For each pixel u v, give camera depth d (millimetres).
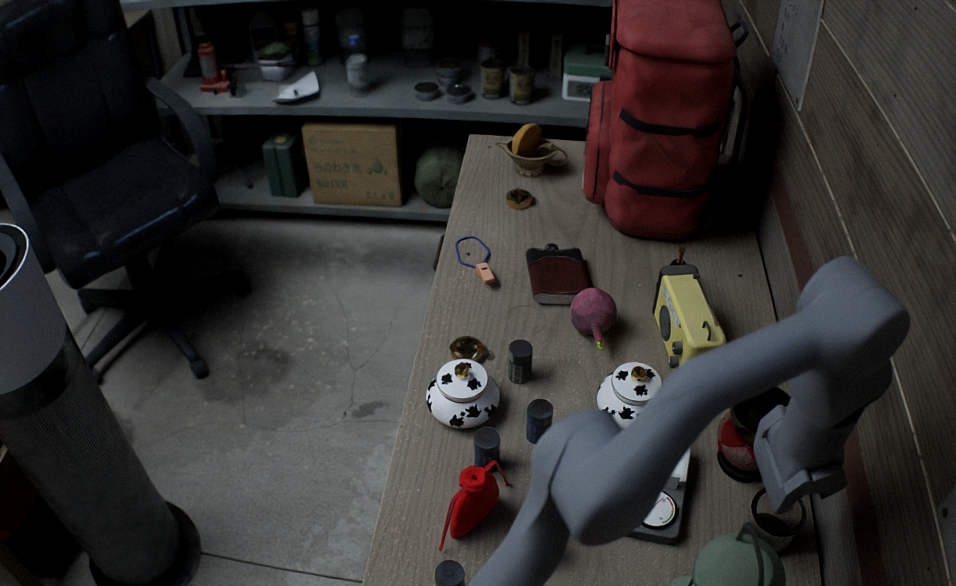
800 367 470
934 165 651
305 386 2139
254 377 2165
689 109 1124
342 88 2414
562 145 1561
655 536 880
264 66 2375
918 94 683
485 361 1124
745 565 674
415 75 2466
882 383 527
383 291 2427
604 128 1239
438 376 1025
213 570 1701
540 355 1130
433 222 2687
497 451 952
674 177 1210
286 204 2623
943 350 616
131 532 1515
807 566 848
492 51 2411
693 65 1072
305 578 1694
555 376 1099
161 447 1975
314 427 2031
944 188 629
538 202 1413
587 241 1326
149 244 1880
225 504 1844
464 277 1262
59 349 1191
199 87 2485
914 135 697
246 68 2574
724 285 1235
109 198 1991
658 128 1150
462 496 864
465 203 1414
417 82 2427
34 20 1778
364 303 2388
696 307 1066
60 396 1207
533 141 1459
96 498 1378
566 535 526
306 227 2685
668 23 1087
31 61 1838
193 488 1878
